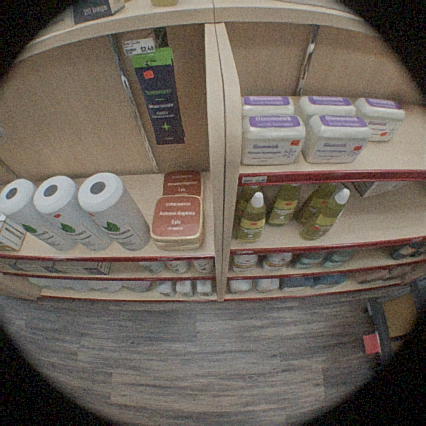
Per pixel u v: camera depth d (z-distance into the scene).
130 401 1.004
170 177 0.821
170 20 0.352
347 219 0.672
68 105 0.619
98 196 0.473
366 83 0.567
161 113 0.492
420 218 0.654
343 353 1.083
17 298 1.329
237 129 0.226
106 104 0.628
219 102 0.221
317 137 0.385
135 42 0.314
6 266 0.896
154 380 1.070
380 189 0.698
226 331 1.204
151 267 0.839
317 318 1.208
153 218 0.648
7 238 0.652
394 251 0.883
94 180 0.501
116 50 0.484
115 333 1.215
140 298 1.210
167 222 0.638
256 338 1.173
